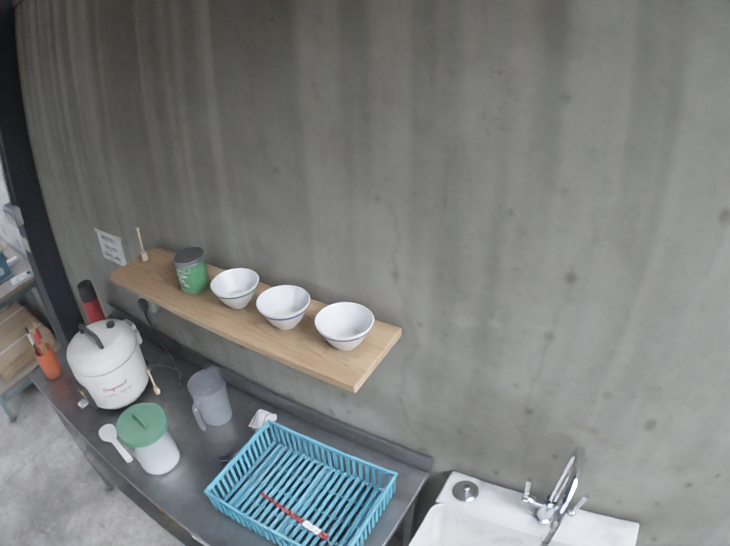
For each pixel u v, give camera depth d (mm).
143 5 909
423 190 811
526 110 651
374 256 937
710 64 459
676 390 722
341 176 882
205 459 1213
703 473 758
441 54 671
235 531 1014
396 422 1165
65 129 1372
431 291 909
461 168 754
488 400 972
